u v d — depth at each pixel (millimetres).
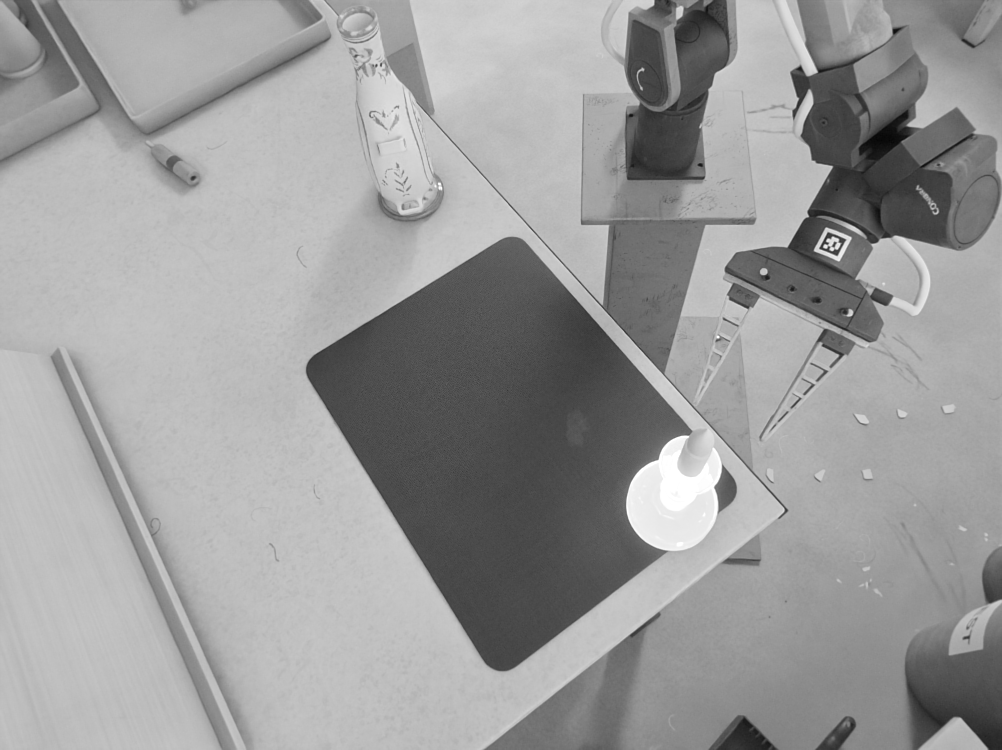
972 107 1804
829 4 472
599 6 2081
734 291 586
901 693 1253
